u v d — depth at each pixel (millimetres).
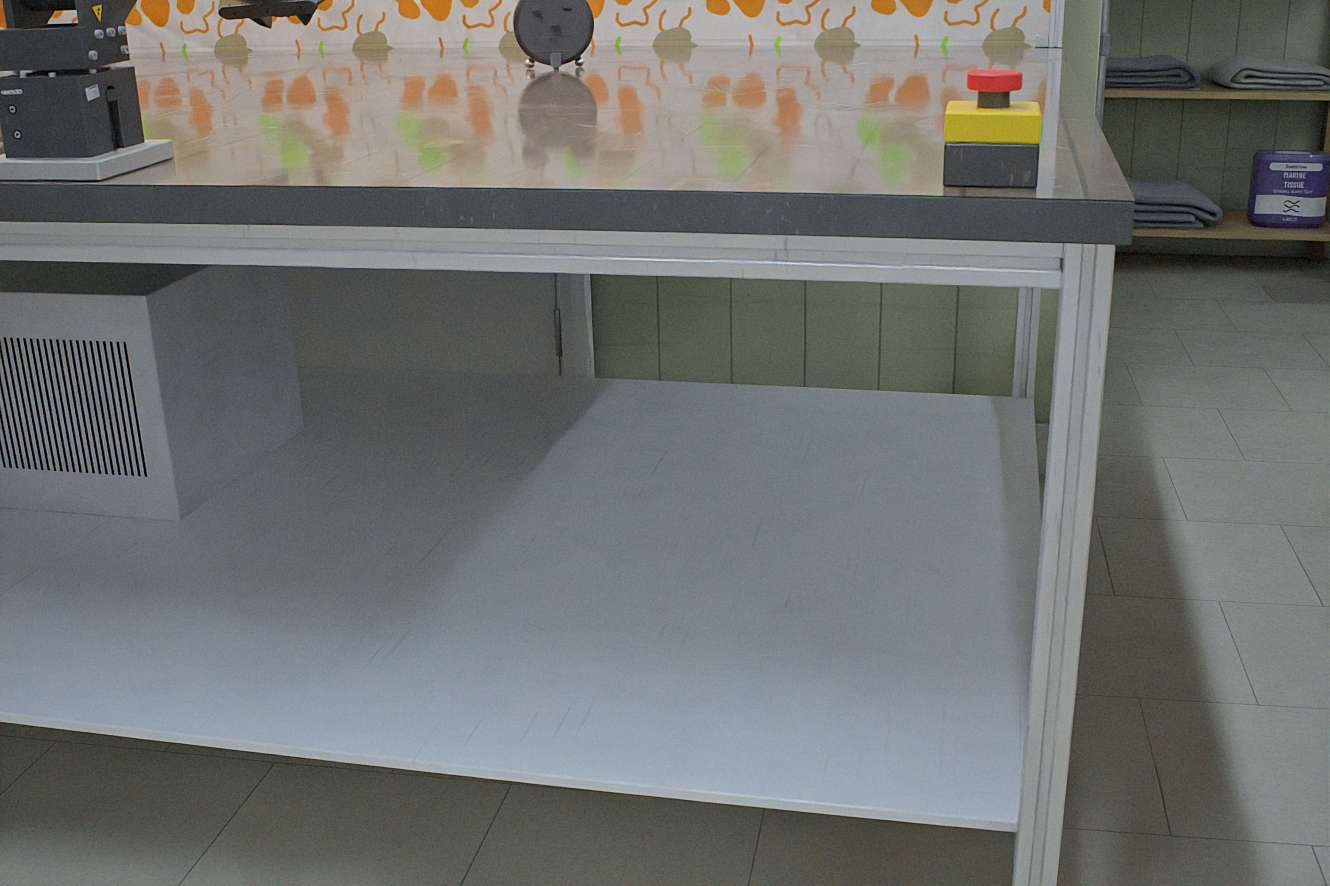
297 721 1402
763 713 1401
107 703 1439
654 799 1663
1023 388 2298
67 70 1169
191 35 2418
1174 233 3905
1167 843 1557
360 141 1322
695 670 1484
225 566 1748
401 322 2686
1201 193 4060
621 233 1072
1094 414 1046
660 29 2252
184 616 1622
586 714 1406
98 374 1829
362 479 2014
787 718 1391
